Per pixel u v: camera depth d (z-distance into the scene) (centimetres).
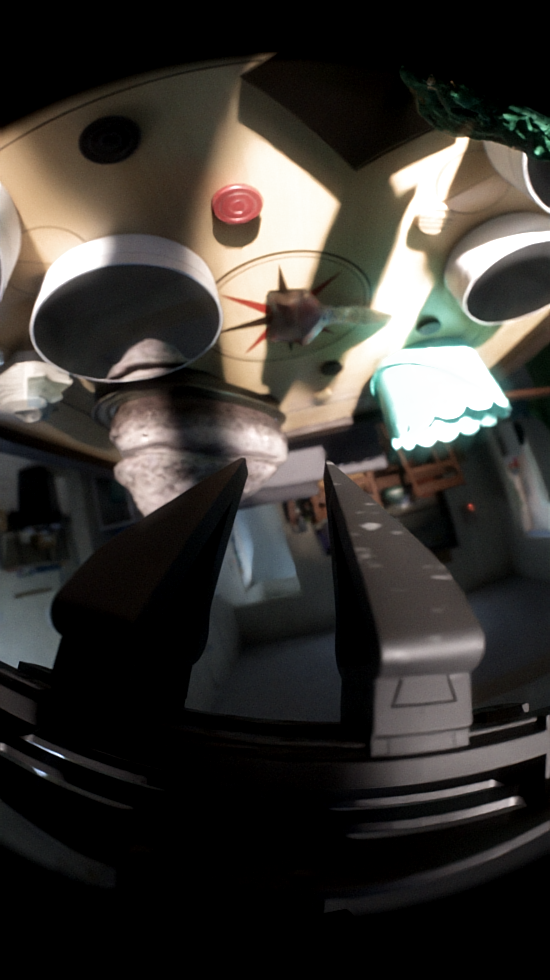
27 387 19.0
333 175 11.0
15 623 255.3
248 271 19.2
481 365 34.2
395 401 38.9
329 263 19.7
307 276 21.0
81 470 49.9
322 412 56.7
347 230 16.1
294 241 16.8
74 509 200.5
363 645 7.9
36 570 312.7
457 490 447.1
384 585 5.5
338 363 37.3
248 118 6.4
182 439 30.4
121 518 245.4
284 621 445.3
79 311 14.4
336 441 114.2
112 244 12.1
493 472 426.9
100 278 12.5
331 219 14.9
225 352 30.3
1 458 153.6
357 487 8.9
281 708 239.9
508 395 75.0
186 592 8.5
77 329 15.9
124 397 28.1
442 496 424.0
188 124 6.2
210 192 11.3
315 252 18.2
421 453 272.0
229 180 10.6
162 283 14.6
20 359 18.2
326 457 111.3
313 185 11.8
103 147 5.9
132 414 27.9
